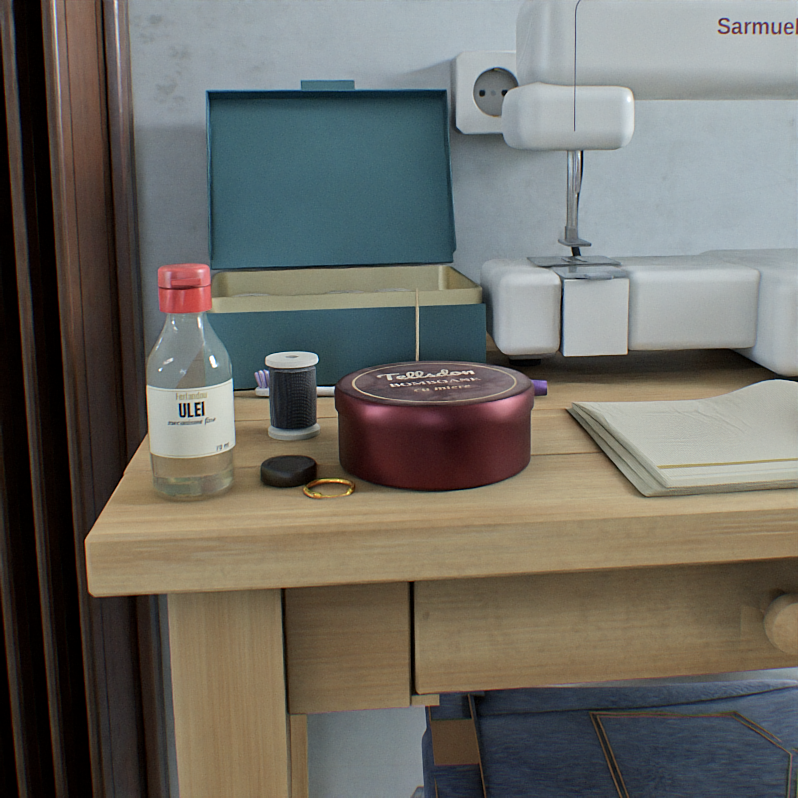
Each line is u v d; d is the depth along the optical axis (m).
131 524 0.446
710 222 0.910
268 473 0.493
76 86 0.733
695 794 0.635
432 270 0.825
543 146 0.676
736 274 0.694
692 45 0.671
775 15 0.674
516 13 0.865
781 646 0.491
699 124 0.895
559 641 0.508
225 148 0.822
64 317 0.716
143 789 0.876
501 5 0.863
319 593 0.492
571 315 0.681
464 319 0.699
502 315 0.682
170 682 0.919
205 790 0.487
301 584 0.447
